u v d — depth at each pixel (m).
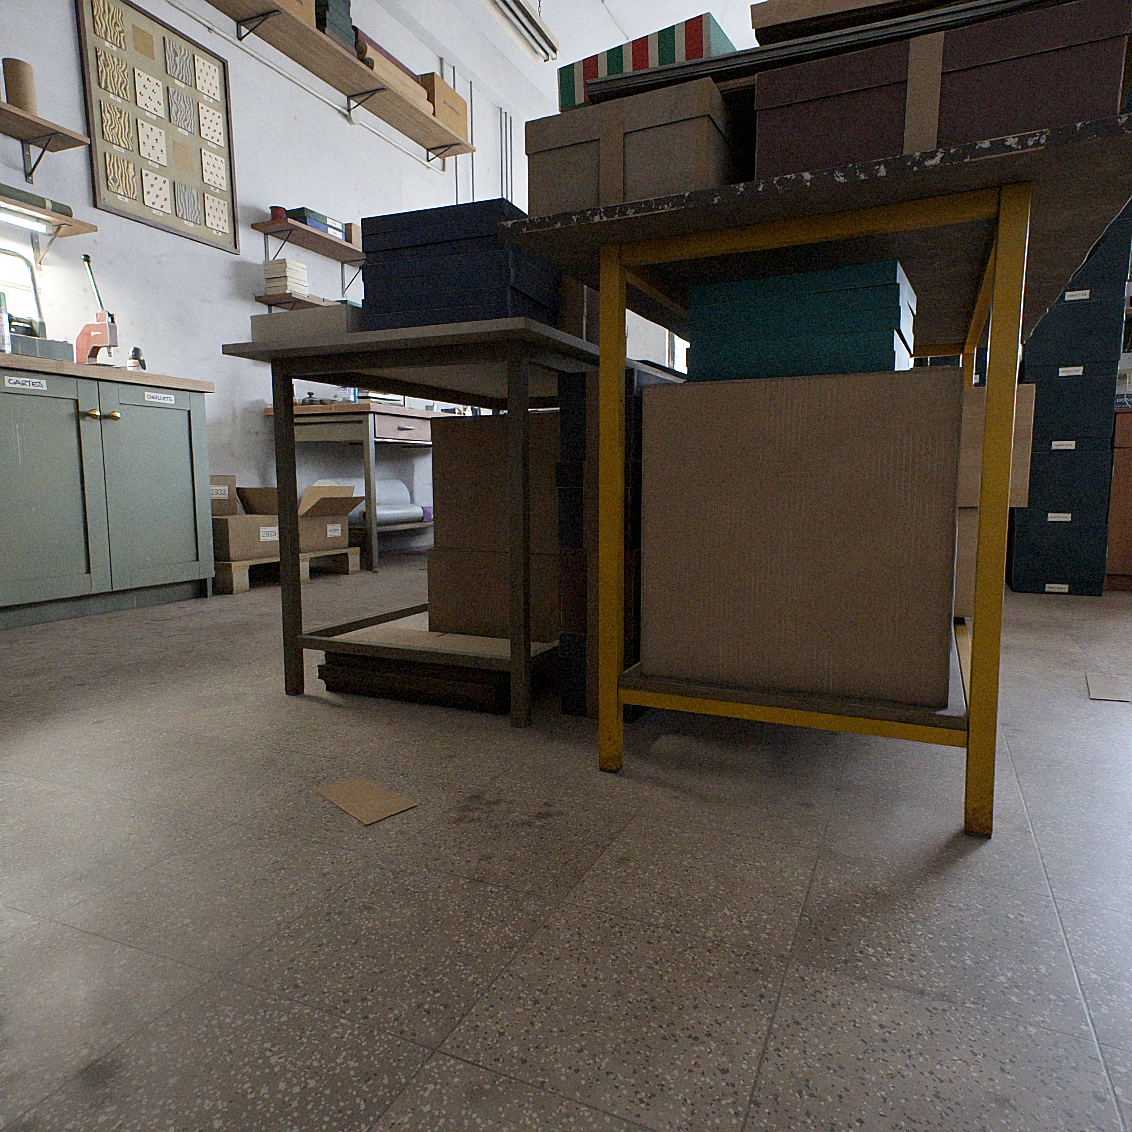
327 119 4.581
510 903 0.891
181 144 3.712
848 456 1.107
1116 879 0.957
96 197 3.347
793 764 1.316
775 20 1.045
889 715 1.090
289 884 0.938
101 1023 0.711
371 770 1.294
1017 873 0.966
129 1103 0.622
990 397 1.002
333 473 4.722
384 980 0.760
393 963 0.785
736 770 1.289
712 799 1.173
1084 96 0.912
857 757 1.350
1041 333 3.137
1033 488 3.192
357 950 0.807
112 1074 0.652
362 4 4.825
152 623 2.617
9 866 0.996
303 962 0.789
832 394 1.108
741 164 1.215
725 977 0.762
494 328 1.353
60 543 2.617
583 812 1.128
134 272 3.529
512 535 1.468
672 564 1.225
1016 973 0.776
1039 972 0.778
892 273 1.080
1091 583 3.149
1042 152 0.884
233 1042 0.683
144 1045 0.682
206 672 1.954
